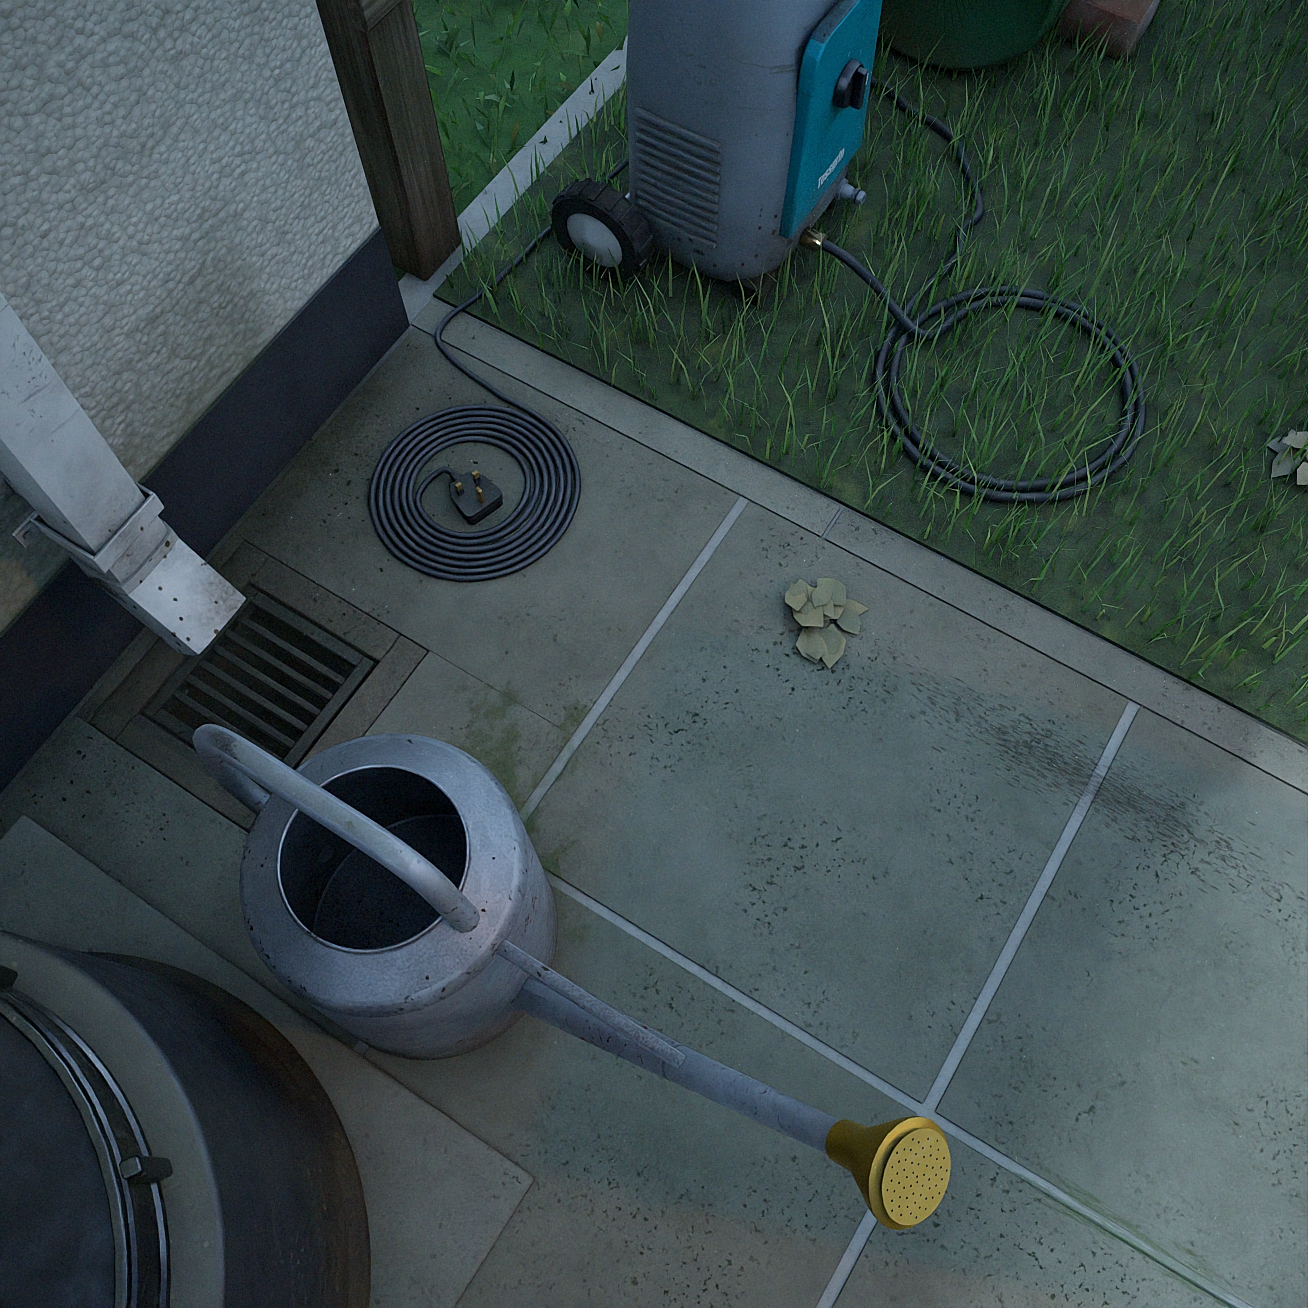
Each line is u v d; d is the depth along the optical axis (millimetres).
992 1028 1100
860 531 1317
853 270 1396
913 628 1269
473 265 1478
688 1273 1021
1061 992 1113
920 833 1178
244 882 929
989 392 1337
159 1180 762
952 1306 1007
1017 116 1561
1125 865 1161
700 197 1314
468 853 910
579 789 1202
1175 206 1445
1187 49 1606
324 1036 1096
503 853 929
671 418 1386
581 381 1406
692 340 1424
